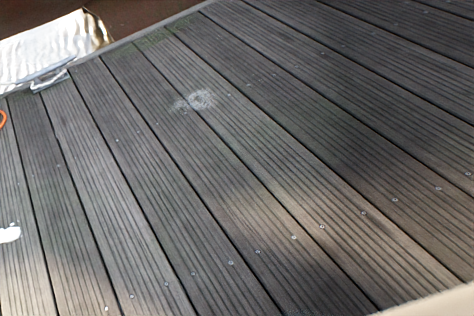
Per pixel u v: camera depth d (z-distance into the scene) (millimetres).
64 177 1423
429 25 1258
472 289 74
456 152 960
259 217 1039
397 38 1272
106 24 2940
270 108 1276
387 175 986
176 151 1304
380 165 1010
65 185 1394
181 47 1692
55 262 1189
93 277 1106
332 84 1246
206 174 1196
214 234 1055
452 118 1022
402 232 887
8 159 1622
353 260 887
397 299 807
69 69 1923
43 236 1275
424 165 978
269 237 993
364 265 872
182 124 1377
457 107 1037
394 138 1046
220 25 1697
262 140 1203
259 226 1022
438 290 792
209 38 1658
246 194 1099
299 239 962
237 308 910
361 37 1334
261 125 1244
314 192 1029
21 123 1764
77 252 1183
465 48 1150
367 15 1395
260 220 1032
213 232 1060
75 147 1511
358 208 959
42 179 1461
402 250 863
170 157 1325
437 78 1118
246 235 1019
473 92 1048
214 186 1156
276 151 1158
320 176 1052
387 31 1318
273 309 881
